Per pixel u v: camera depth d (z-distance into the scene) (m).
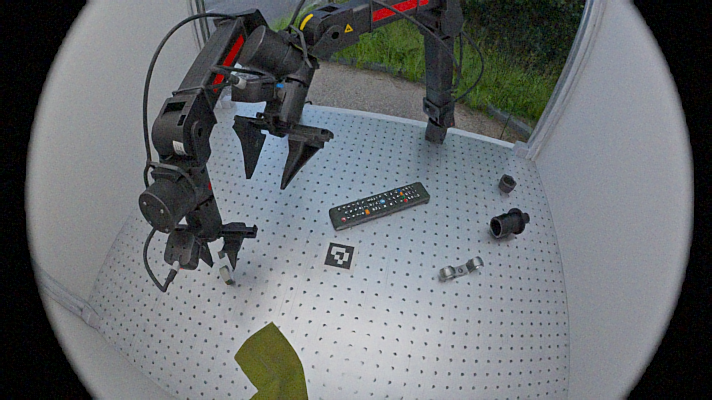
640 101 0.247
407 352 0.381
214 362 0.341
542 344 0.370
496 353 0.371
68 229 0.300
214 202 0.348
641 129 0.255
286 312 0.417
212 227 0.348
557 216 0.541
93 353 0.194
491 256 0.499
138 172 0.527
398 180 0.620
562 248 0.493
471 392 0.329
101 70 0.316
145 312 0.371
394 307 0.433
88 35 0.229
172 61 0.542
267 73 0.321
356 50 2.868
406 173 0.636
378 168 0.642
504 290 0.450
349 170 0.634
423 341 0.393
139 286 0.402
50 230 0.239
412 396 0.331
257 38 0.281
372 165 0.647
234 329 0.386
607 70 0.338
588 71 0.413
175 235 0.289
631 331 0.202
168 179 0.258
